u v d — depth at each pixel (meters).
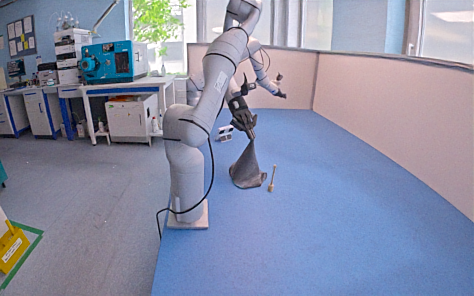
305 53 1.525
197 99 1.140
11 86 2.791
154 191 1.746
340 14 1.303
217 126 1.299
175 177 0.483
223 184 0.720
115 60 2.259
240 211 0.585
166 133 0.457
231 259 0.427
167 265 0.414
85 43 2.500
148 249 1.163
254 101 1.710
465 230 0.288
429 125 0.557
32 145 2.630
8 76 3.110
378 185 0.619
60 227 1.257
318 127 1.263
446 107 0.463
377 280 0.292
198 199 0.513
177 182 0.485
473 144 0.339
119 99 2.469
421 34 0.731
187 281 0.375
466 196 0.347
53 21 2.710
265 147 0.998
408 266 0.290
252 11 0.502
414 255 0.309
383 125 0.859
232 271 0.395
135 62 2.326
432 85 0.527
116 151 2.488
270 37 2.876
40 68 2.504
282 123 1.344
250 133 0.715
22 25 2.707
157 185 1.831
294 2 2.355
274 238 0.475
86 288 0.855
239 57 0.484
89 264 1.008
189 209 0.506
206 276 0.386
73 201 1.553
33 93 2.439
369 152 0.884
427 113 0.566
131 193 1.710
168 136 0.462
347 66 1.152
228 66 0.457
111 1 2.597
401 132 0.729
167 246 0.468
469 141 0.357
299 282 0.345
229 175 0.774
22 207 1.387
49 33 2.790
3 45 2.857
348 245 0.408
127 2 2.717
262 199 0.631
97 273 0.958
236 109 0.744
